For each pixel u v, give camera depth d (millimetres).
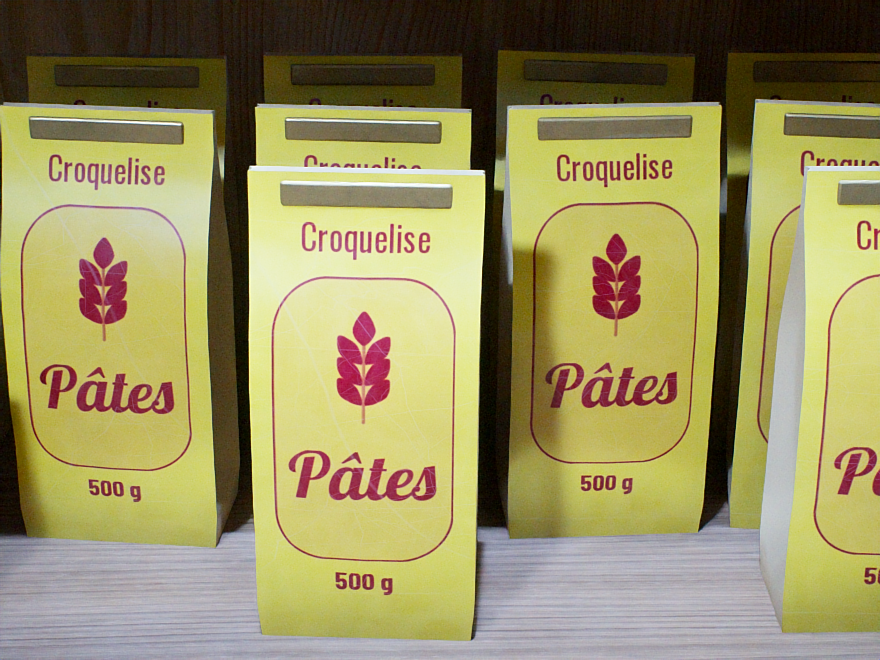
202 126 874
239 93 1103
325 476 828
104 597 898
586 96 976
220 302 939
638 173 894
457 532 841
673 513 950
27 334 898
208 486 924
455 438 820
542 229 891
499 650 860
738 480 948
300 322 810
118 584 908
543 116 884
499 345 967
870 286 816
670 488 943
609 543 947
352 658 853
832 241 814
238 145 1116
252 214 808
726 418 1030
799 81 977
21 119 882
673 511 949
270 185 804
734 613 889
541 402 915
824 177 808
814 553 854
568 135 888
